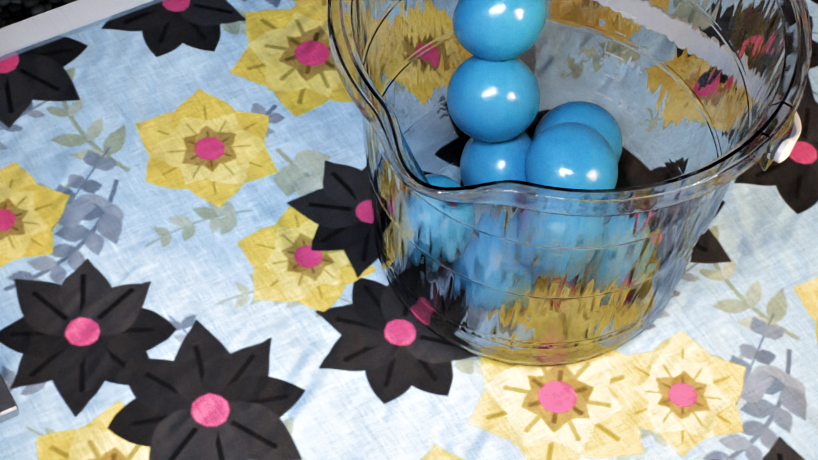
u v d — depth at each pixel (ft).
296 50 5.298
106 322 4.751
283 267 4.877
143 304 4.788
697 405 4.709
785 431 4.680
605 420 4.670
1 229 4.894
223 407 4.630
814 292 4.926
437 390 4.692
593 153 4.748
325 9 5.392
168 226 4.930
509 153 4.836
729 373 4.769
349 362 4.724
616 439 4.641
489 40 4.636
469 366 4.738
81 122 5.110
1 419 4.555
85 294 4.795
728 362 4.787
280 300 4.818
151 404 4.623
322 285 4.852
